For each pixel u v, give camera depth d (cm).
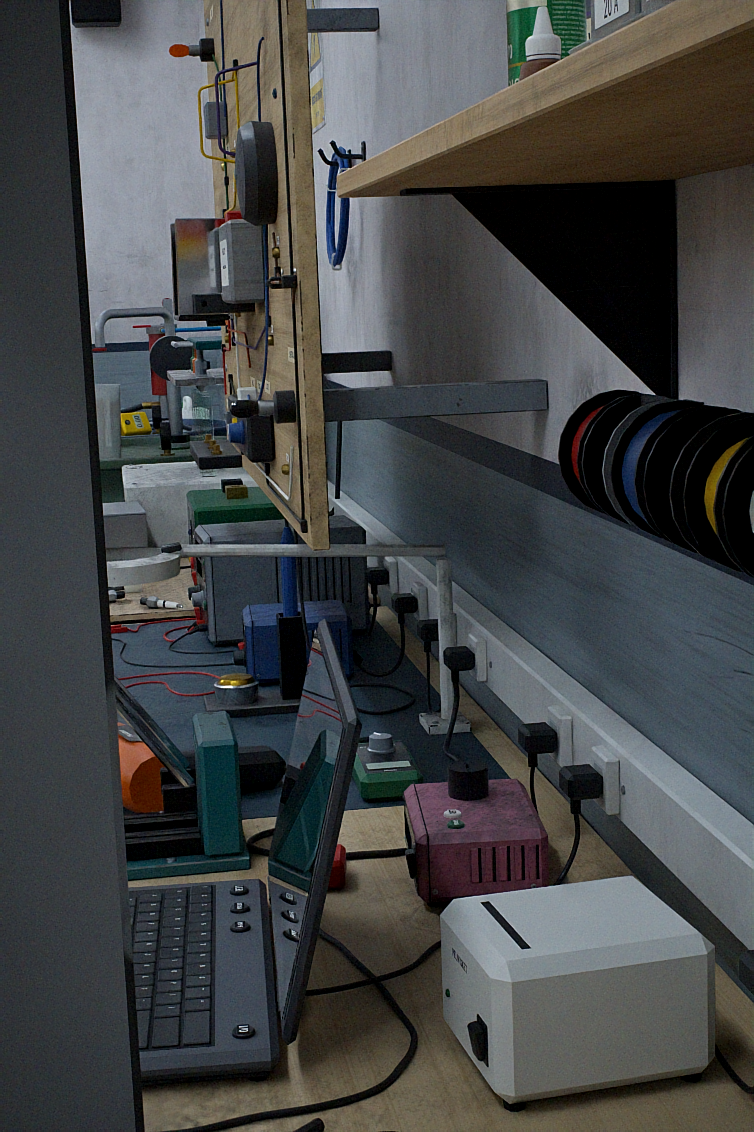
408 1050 111.3
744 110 71.8
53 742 9.0
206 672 226.1
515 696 170.2
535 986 101.5
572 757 149.5
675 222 124.1
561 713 149.9
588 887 113.5
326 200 310.4
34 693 8.9
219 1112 104.8
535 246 123.3
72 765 9.0
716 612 120.8
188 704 208.9
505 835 136.5
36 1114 9.3
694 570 124.9
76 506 8.8
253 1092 107.3
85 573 8.9
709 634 122.6
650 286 125.2
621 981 102.9
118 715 204.8
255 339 198.3
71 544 8.8
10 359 8.6
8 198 8.5
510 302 175.8
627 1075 104.0
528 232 123.1
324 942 131.4
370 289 266.5
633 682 141.7
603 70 60.6
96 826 9.1
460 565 210.3
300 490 161.1
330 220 287.1
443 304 210.3
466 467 202.9
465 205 122.0
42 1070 9.3
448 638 190.9
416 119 219.9
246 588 240.6
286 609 203.7
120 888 9.2
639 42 56.5
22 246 8.6
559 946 103.7
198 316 196.8
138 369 640.1
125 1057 9.4
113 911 9.2
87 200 627.1
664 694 133.8
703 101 67.3
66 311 8.7
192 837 149.1
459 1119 102.7
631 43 57.3
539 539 170.1
